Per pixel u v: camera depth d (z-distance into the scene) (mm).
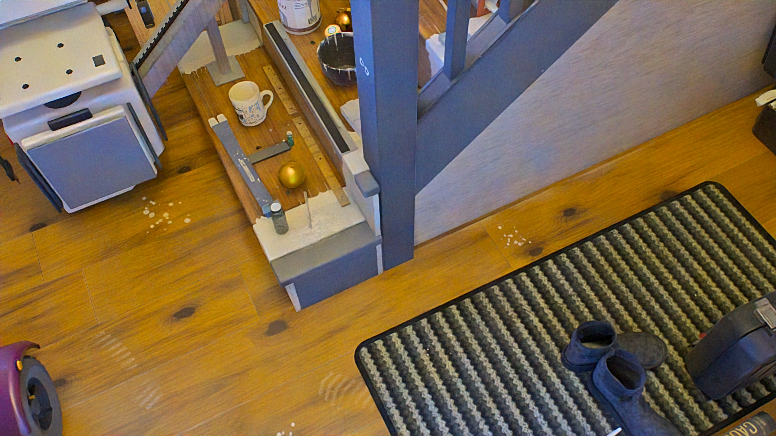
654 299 1735
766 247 1813
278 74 1940
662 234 1842
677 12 1556
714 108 2081
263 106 1814
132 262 1832
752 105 2104
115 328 1725
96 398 1624
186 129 2093
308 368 1656
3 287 1797
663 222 1865
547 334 1686
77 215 1922
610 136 1891
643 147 2019
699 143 2024
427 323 1709
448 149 1529
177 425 1584
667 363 1640
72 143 1620
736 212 1876
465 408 1588
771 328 1334
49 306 1763
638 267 1787
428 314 1723
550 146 1769
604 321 1703
